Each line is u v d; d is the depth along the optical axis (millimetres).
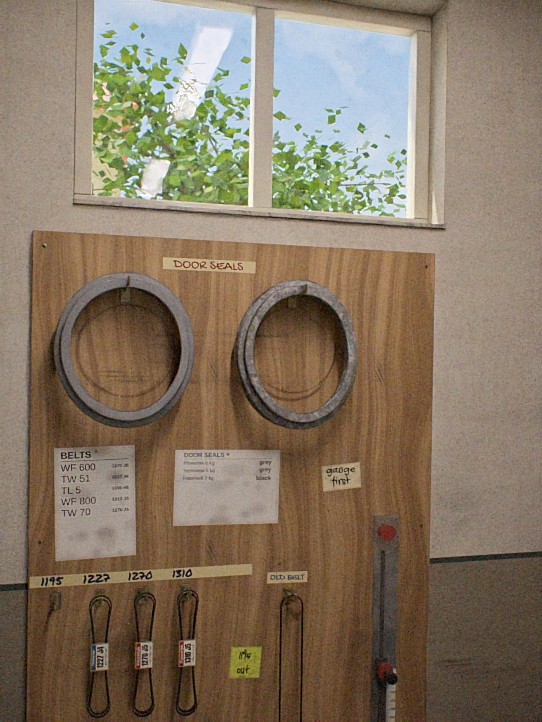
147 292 1918
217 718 2034
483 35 2248
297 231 2100
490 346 2268
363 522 2141
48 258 1901
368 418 2141
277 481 2070
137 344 1964
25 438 1913
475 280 2252
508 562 2294
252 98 2200
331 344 2108
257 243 2047
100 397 1940
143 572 1975
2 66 1887
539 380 2315
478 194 2251
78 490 1928
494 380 2273
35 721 1907
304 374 2088
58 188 1927
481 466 2265
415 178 2315
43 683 1912
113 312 1946
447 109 2219
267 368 2059
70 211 1936
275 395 2066
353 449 2130
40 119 1913
